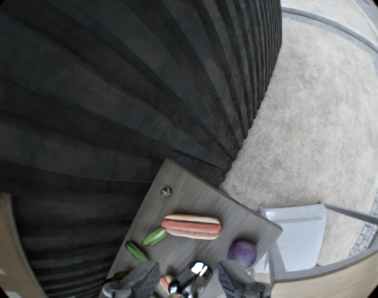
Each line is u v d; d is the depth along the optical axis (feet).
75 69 0.378
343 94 2.360
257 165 3.487
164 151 1.188
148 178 1.074
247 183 3.492
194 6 0.666
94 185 0.739
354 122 2.066
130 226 1.144
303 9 2.985
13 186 0.262
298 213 2.262
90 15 0.287
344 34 1.990
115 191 0.908
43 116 0.369
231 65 1.331
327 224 1.993
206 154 1.810
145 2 0.447
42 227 0.434
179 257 0.833
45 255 0.410
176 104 1.043
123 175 0.847
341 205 1.902
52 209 0.464
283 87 3.561
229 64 1.288
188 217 0.810
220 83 1.314
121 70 0.595
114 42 0.463
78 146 0.541
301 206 2.349
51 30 0.216
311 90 3.049
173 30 0.670
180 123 1.194
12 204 0.221
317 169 2.604
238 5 0.927
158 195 1.060
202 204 0.881
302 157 2.909
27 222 0.335
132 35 0.487
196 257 0.781
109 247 1.009
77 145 0.538
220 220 0.796
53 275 0.415
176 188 1.003
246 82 1.925
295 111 3.248
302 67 3.291
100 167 0.680
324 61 2.810
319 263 1.628
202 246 0.791
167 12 0.539
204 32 0.879
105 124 0.665
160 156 1.173
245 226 0.714
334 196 2.119
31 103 0.296
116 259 1.106
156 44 0.610
